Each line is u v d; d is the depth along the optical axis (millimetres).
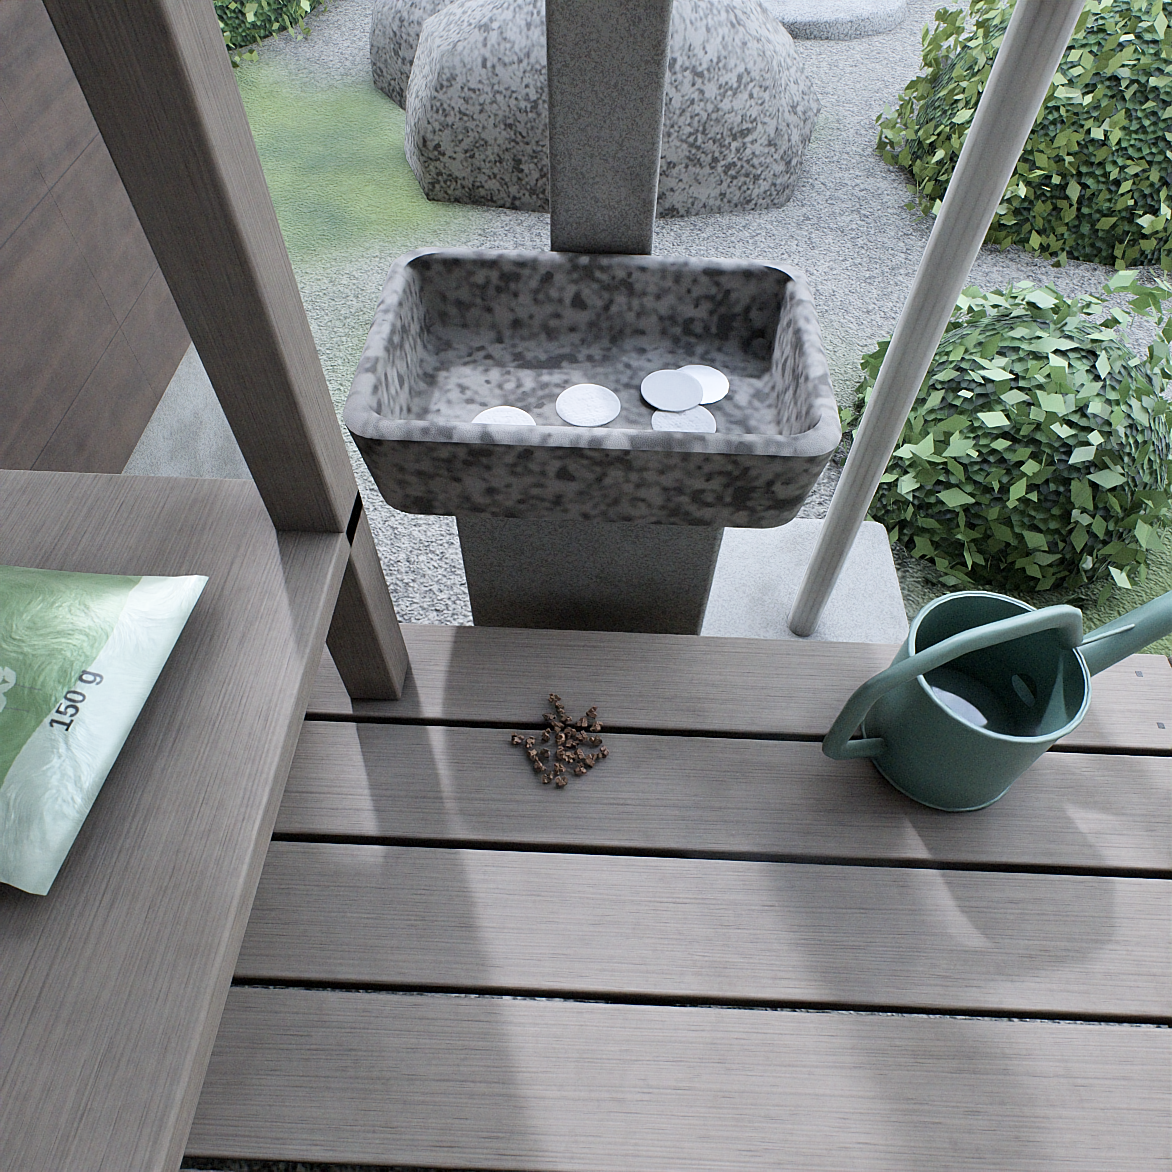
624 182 695
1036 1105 558
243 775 444
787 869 650
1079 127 1890
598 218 721
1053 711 649
